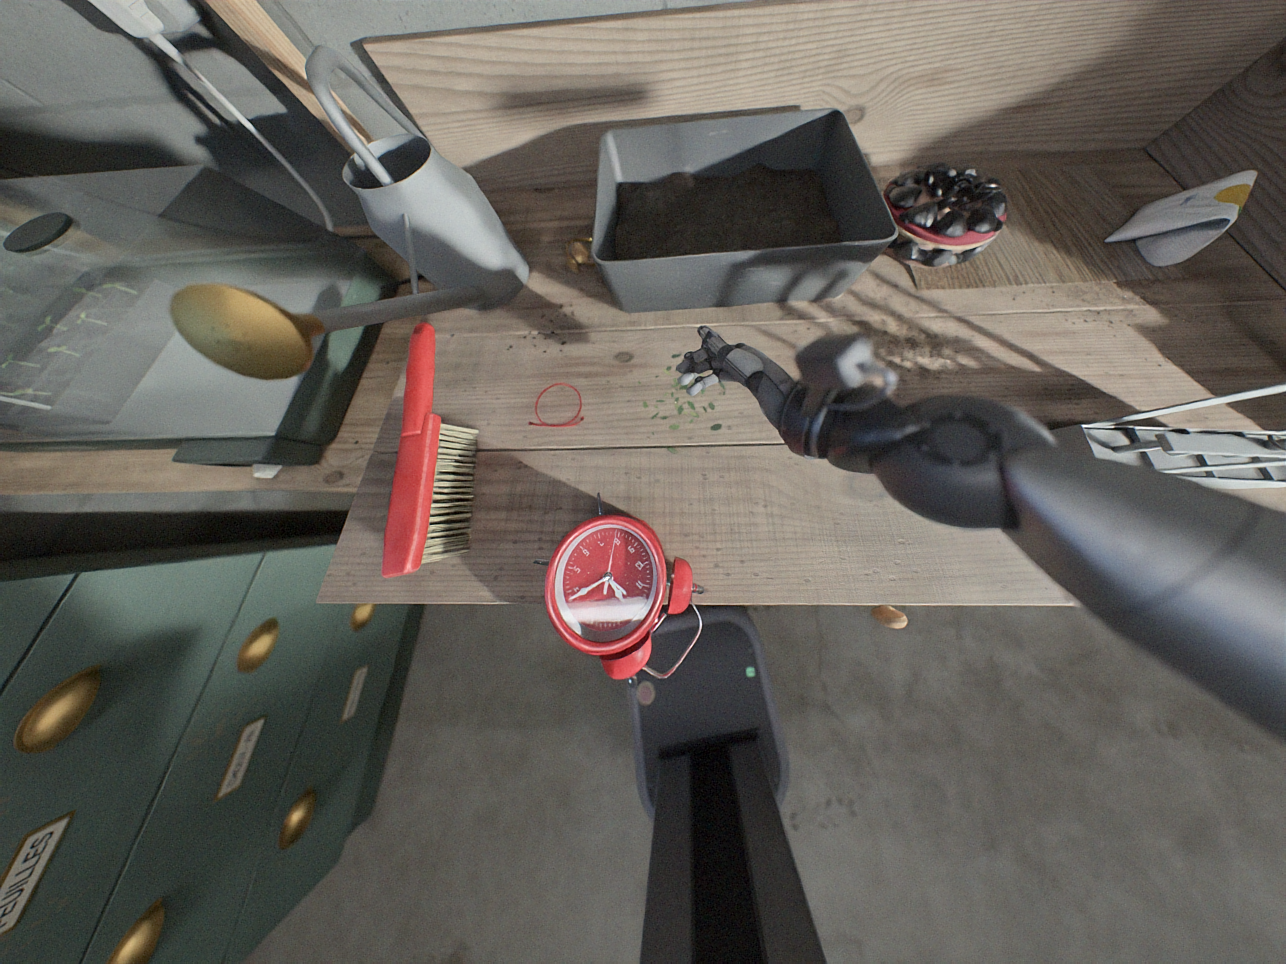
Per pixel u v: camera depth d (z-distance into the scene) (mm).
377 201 287
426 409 301
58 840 415
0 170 502
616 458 332
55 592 418
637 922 753
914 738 850
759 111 420
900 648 926
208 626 551
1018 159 477
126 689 469
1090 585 96
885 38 356
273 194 546
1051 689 872
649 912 417
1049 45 363
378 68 392
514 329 407
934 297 388
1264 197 373
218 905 553
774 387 203
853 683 902
